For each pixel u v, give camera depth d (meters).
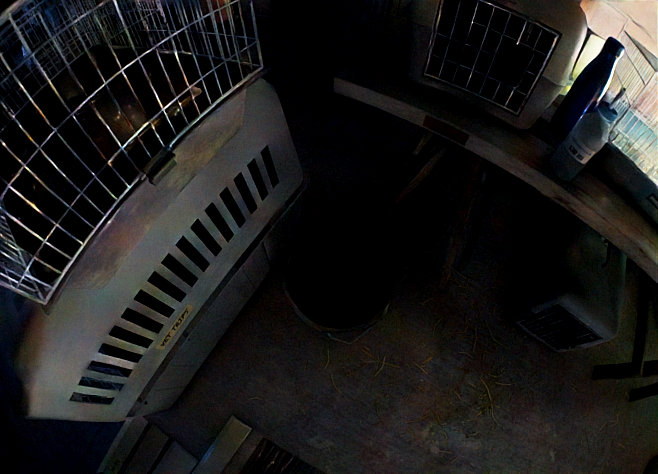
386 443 0.907
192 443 0.891
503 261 1.212
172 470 0.818
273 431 0.929
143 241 0.495
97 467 0.786
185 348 0.784
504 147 0.460
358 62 0.568
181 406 0.954
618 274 0.771
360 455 0.889
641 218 0.401
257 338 1.082
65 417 0.416
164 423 0.917
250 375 1.020
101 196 0.451
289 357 1.052
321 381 1.014
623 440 0.761
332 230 0.878
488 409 0.939
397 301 1.144
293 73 1.824
